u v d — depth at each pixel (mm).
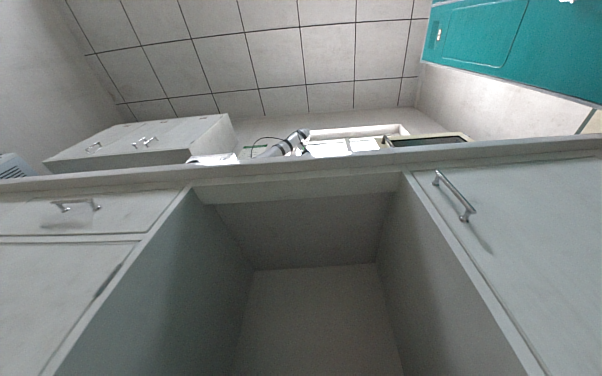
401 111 2244
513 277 231
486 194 354
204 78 2100
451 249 272
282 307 652
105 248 309
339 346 554
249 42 1913
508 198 341
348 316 617
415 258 393
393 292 550
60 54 1678
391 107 2379
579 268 228
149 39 1845
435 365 327
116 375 236
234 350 552
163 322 327
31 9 1436
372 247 687
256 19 1799
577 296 203
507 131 1161
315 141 1972
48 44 1580
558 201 324
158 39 1850
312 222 585
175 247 377
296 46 1953
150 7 1690
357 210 558
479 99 1358
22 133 1402
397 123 1958
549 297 207
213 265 498
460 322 257
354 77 2152
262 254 691
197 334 409
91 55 1885
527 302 207
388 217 554
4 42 1276
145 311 296
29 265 284
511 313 199
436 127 1819
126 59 1938
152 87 2128
